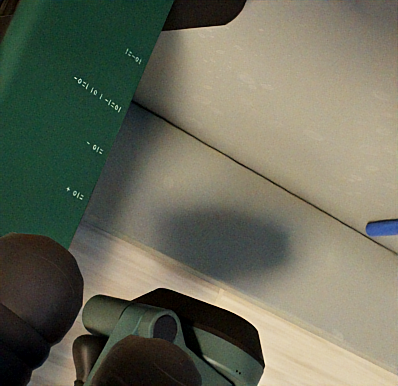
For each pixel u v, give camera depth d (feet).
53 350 1.623
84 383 1.160
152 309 1.174
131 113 1.642
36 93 1.003
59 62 1.020
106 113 1.073
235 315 1.285
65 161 1.038
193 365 0.309
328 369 1.934
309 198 1.815
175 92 1.532
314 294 1.839
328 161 1.580
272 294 1.787
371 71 1.205
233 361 1.238
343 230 1.881
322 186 1.717
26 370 0.289
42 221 1.023
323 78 1.277
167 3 1.125
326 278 1.855
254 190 1.772
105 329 1.217
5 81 0.976
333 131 1.445
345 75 1.243
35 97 1.002
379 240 1.913
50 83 1.014
